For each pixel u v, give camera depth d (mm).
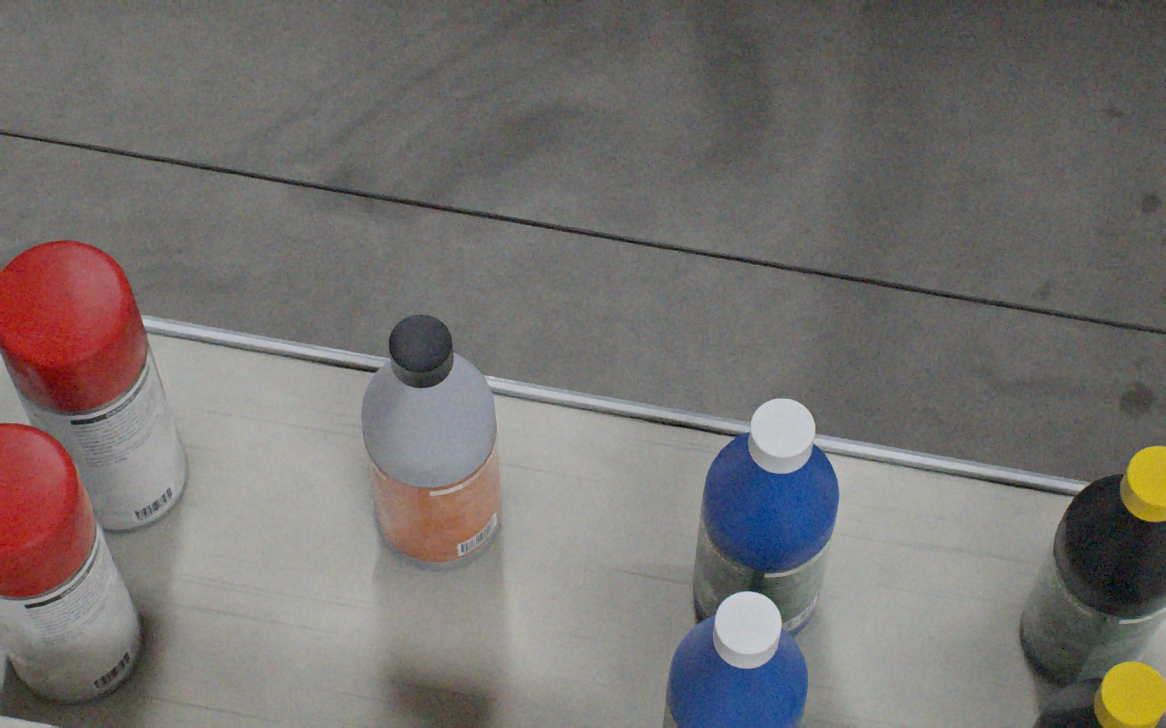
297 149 2970
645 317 2889
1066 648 1338
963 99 2996
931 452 2826
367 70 3010
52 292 1252
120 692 1384
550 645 1394
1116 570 1253
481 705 1381
